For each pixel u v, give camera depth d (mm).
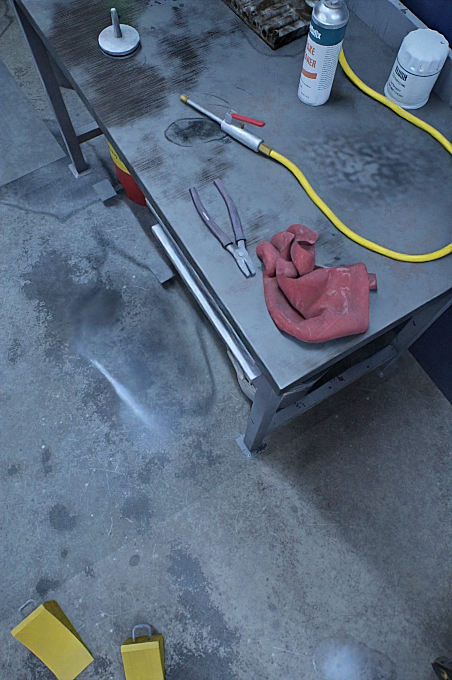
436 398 1723
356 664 1423
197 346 1781
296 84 1042
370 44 1091
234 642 1439
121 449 1640
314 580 1503
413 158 973
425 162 969
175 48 1077
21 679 1398
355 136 991
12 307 1828
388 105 1015
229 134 977
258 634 1447
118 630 1446
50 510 1566
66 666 1394
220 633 1447
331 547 1538
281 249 861
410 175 957
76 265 1898
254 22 1089
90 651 1425
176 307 1838
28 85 2243
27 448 1637
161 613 1464
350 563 1522
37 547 1525
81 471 1612
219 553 1527
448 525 1568
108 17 1111
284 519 1567
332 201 931
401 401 1717
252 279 866
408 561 1527
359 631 1454
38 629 1362
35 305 1833
